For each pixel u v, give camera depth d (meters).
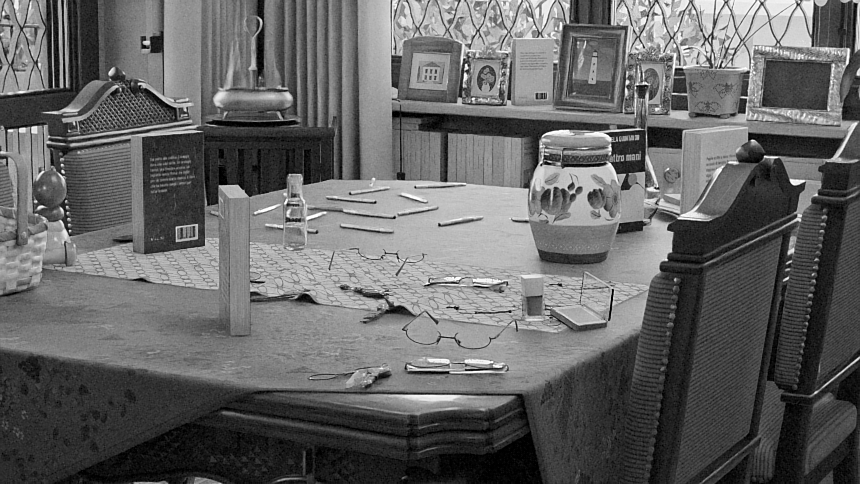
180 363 2.310
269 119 4.939
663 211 3.625
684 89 4.991
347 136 5.150
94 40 5.184
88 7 5.123
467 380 2.234
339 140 5.191
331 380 2.227
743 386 2.566
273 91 4.880
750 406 2.634
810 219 2.889
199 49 5.039
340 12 5.128
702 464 2.463
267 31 5.202
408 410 2.094
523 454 2.402
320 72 5.150
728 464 2.554
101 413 2.302
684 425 2.343
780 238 2.582
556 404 2.269
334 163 5.186
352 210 3.600
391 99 5.139
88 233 3.319
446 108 5.087
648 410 2.306
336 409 2.125
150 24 5.065
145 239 3.103
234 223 2.449
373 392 2.172
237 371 2.270
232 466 2.321
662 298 2.274
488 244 3.255
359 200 3.767
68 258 2.965
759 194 2.424
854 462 3.326
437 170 5.218
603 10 5.092
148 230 3.105
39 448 2.365
